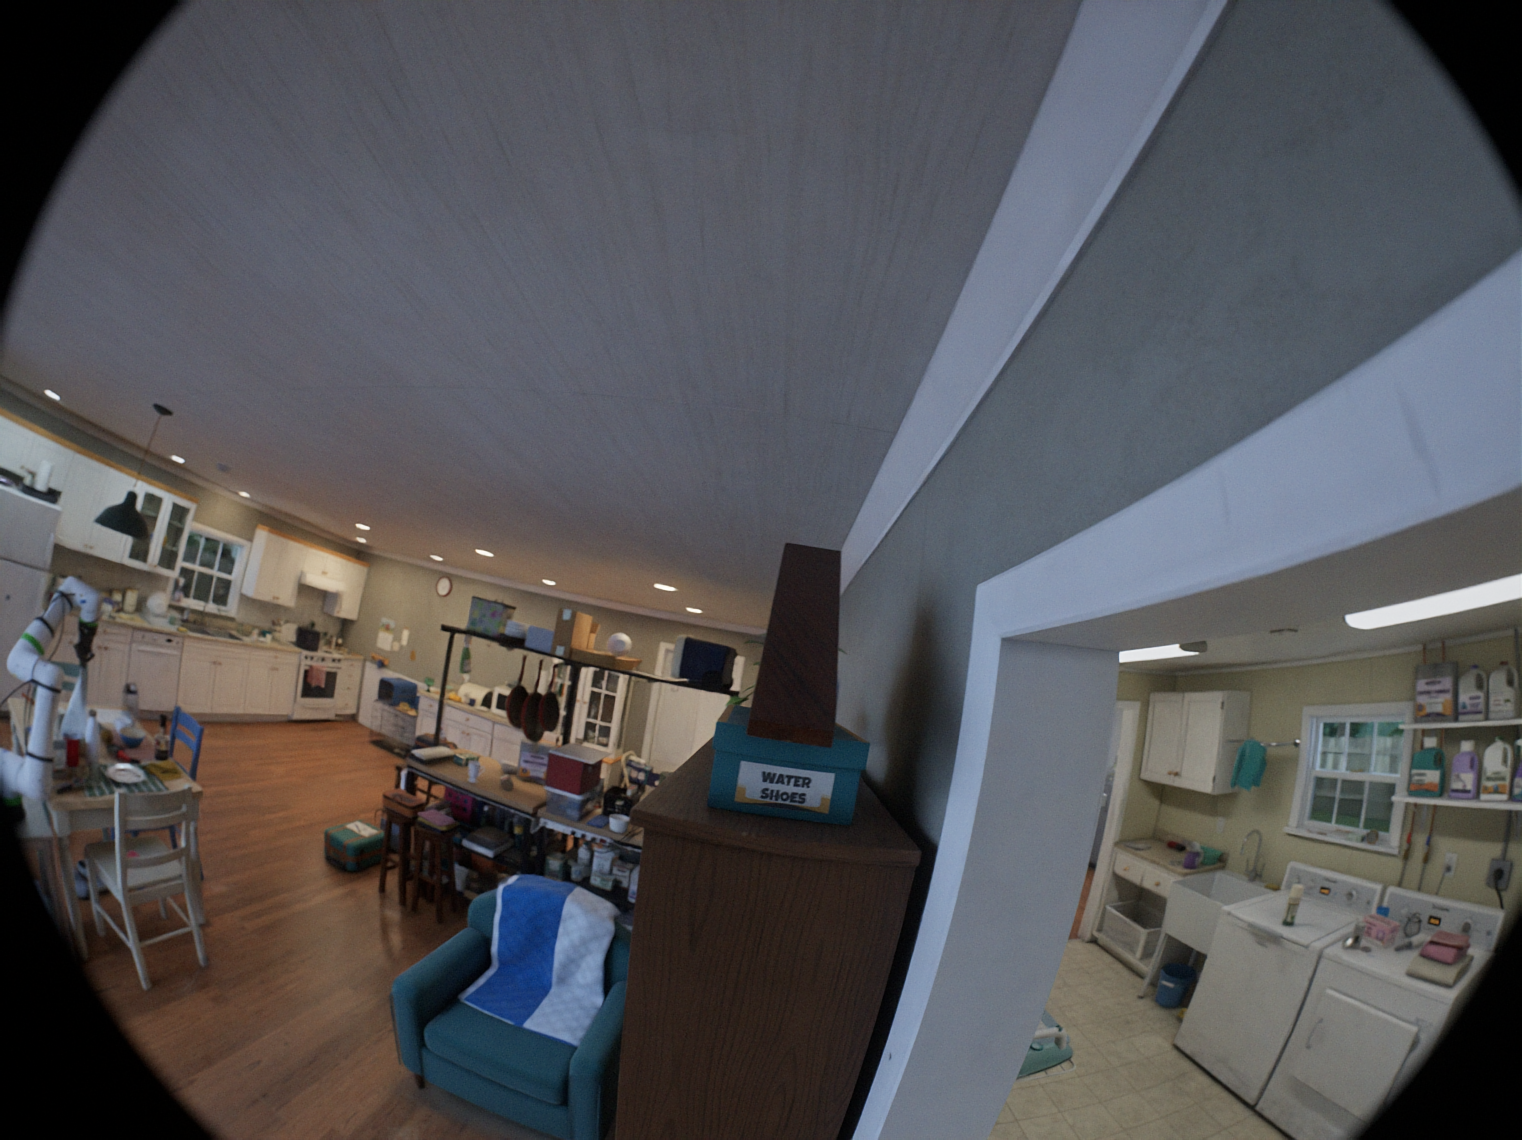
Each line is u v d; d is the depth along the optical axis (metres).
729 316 0.657
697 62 0.291
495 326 0.712
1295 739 1.935
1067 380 0.388
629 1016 0.419
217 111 0.188
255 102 0.206
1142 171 0.242
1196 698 2.709
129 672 1.815
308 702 4.192
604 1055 1.008
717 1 0.233
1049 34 0.211
